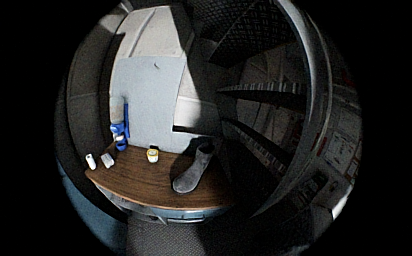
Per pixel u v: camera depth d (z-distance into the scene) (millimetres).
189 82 631
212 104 740
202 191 352
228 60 443
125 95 355
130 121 424
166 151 560
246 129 548
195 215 312
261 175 456
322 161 548
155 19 252
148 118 450
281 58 627
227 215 775
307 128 96
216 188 384
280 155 278
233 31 174
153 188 285
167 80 397
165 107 452
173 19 312
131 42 294
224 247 332
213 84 628
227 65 527
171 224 494
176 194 301
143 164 383
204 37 432
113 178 210
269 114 926
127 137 443
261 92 239
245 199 855
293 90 117
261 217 696
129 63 281
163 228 447
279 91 156
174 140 542
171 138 533
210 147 490
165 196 273
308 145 136
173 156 535
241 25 131
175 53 501
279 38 111
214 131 883
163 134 510
